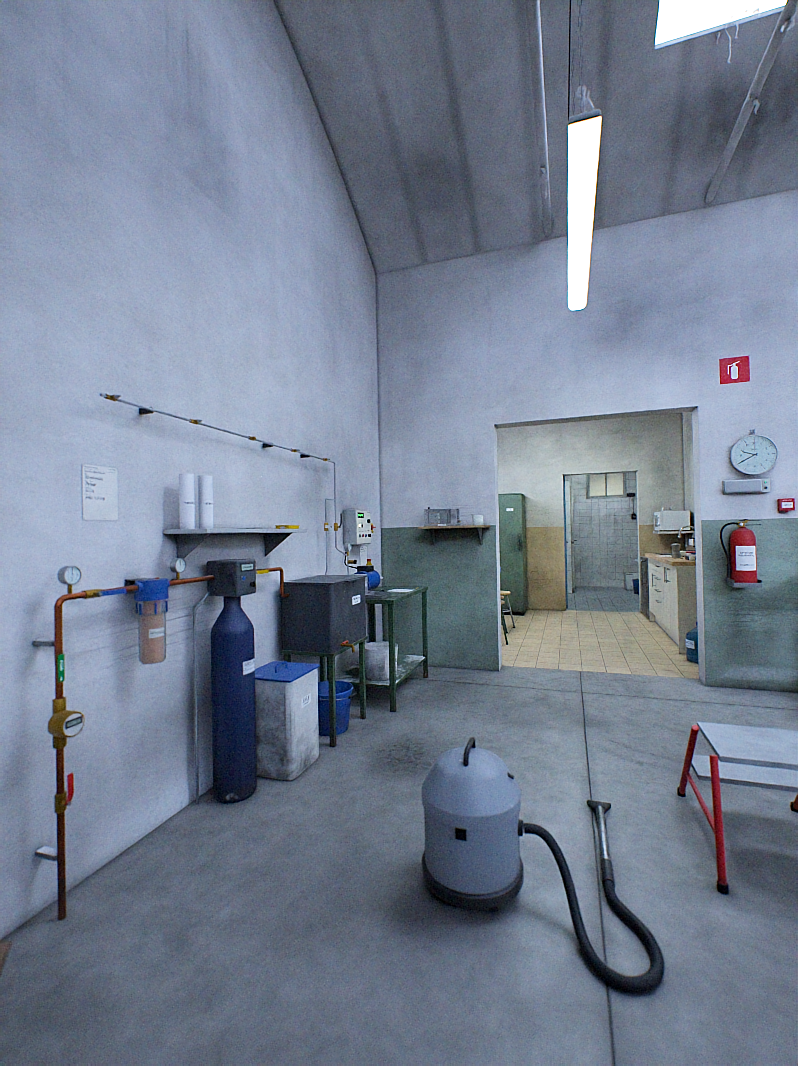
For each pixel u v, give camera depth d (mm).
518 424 4342
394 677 3368
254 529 2384
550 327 4157
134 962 1417
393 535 4608
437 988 1318
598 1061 1129
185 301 2305
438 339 4473
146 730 2041
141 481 2044
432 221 4199
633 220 3942
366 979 1348
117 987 1339
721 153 3504
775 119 3304
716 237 3765
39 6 1684
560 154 3654
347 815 2137
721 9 2922
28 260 1630
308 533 3352
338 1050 1164
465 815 1537
